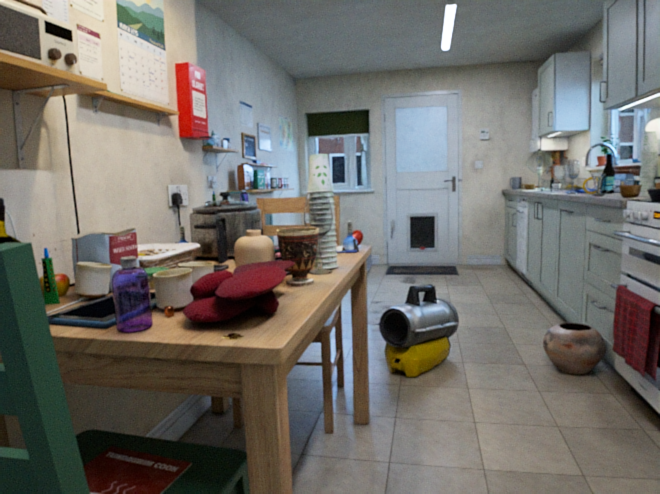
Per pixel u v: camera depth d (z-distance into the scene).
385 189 5.573
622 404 1.945
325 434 1.824
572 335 2.226
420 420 1.906
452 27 3.898
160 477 0.840
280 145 5.012
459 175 5.370
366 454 1.674
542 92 4.493
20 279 0.423
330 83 5.536
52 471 0.461
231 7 3.312
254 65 4.246
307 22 3.690
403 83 5.359
